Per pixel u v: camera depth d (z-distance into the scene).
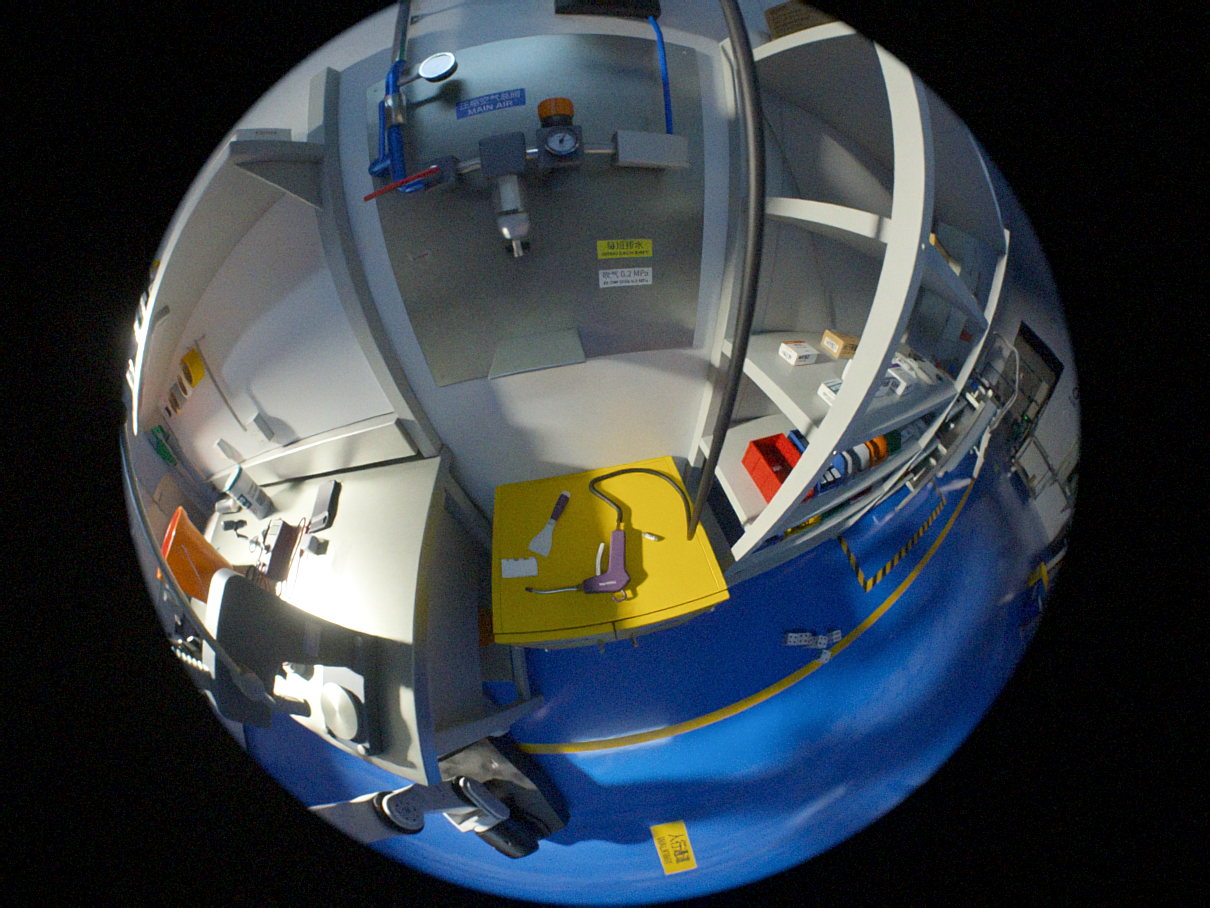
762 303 0.472
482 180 0.251
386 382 0.400
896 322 0.142
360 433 0.436
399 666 0.229
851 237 0.196
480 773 0.341
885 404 0.321
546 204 0.300
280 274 0.193
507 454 0.643
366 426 0.443
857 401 0.217
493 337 0.434
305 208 0.146
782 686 0.620
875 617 0.679
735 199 0.302
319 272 0.236
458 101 0.140
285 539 0.336
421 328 0.387
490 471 0.675
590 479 0.716
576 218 0.324
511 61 0.104
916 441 0.573
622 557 0.533
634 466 0.739
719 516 0.771
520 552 0.572
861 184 0.241
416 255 0.301
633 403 0.605
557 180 0.242
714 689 0.690
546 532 0.598
